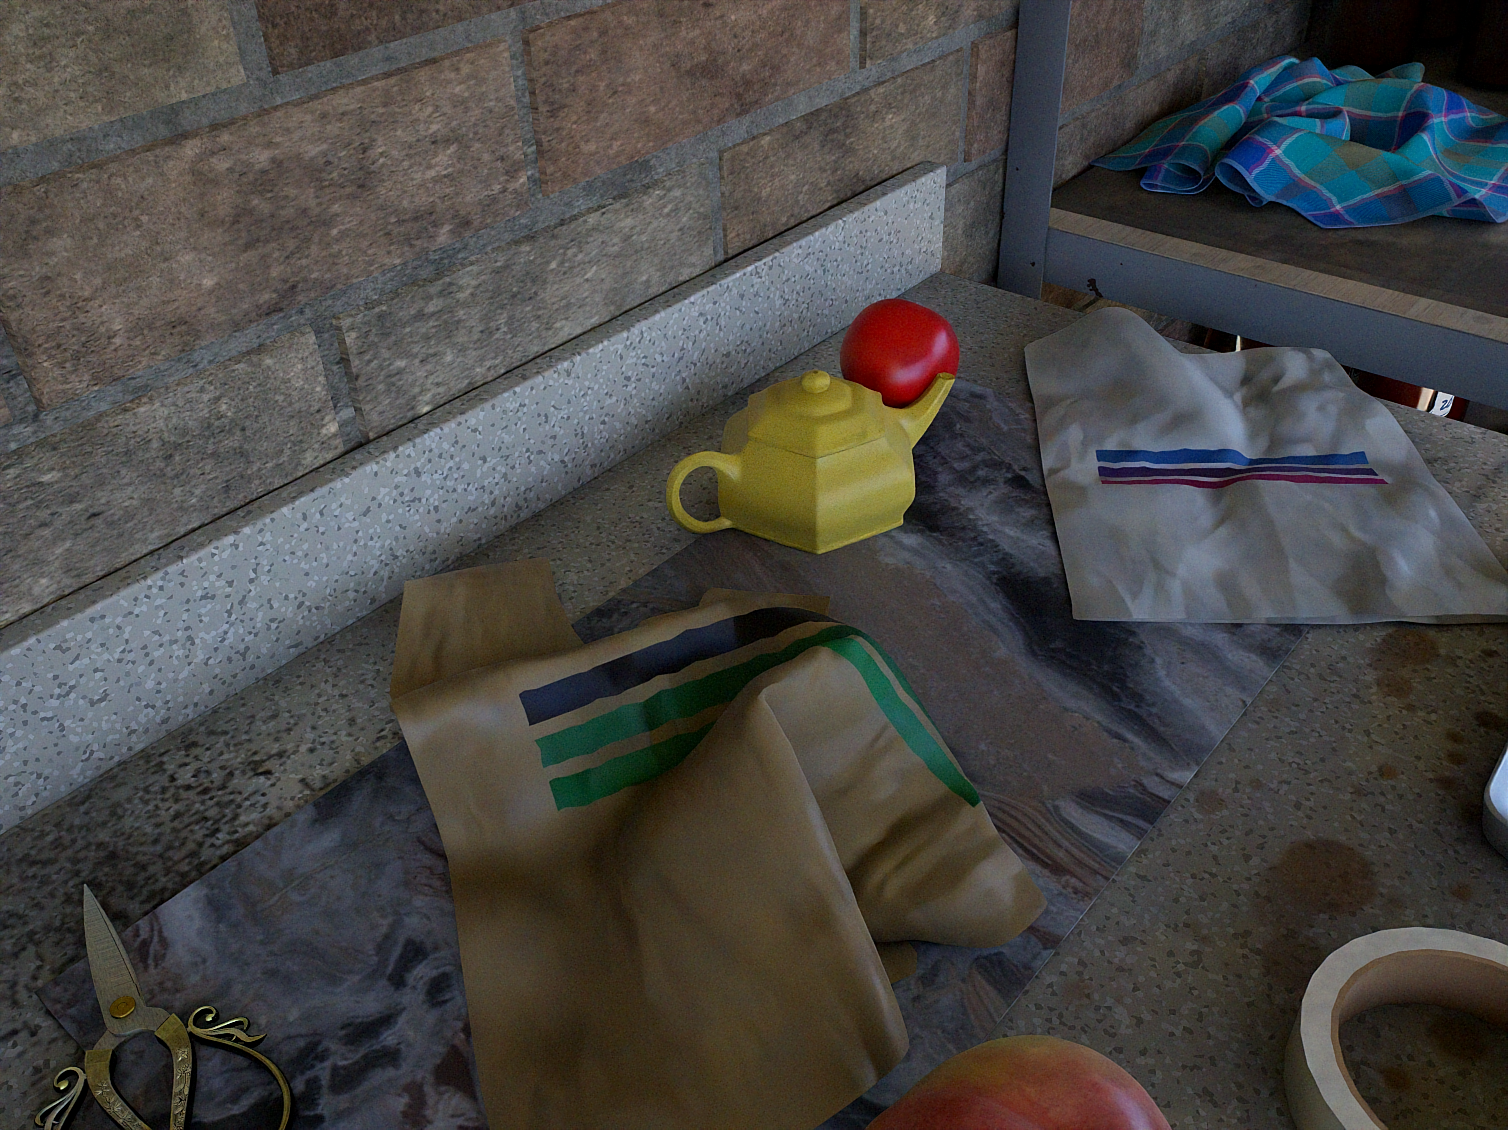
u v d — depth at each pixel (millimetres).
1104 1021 403
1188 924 431
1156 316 1217
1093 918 435
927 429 687
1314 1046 367
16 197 424
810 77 709
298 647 558
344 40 493
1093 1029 401
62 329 451
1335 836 459
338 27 489
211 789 498
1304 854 452
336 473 546
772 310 727
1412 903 434
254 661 543
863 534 608
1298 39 1231
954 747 498
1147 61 1013
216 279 488
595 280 639
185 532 516
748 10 653
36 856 475
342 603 567
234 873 462
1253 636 543
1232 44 1119
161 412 490
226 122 472
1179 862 452
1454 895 436
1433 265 829
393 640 567
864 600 573
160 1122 386
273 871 462
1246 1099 381
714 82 653
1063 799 475
